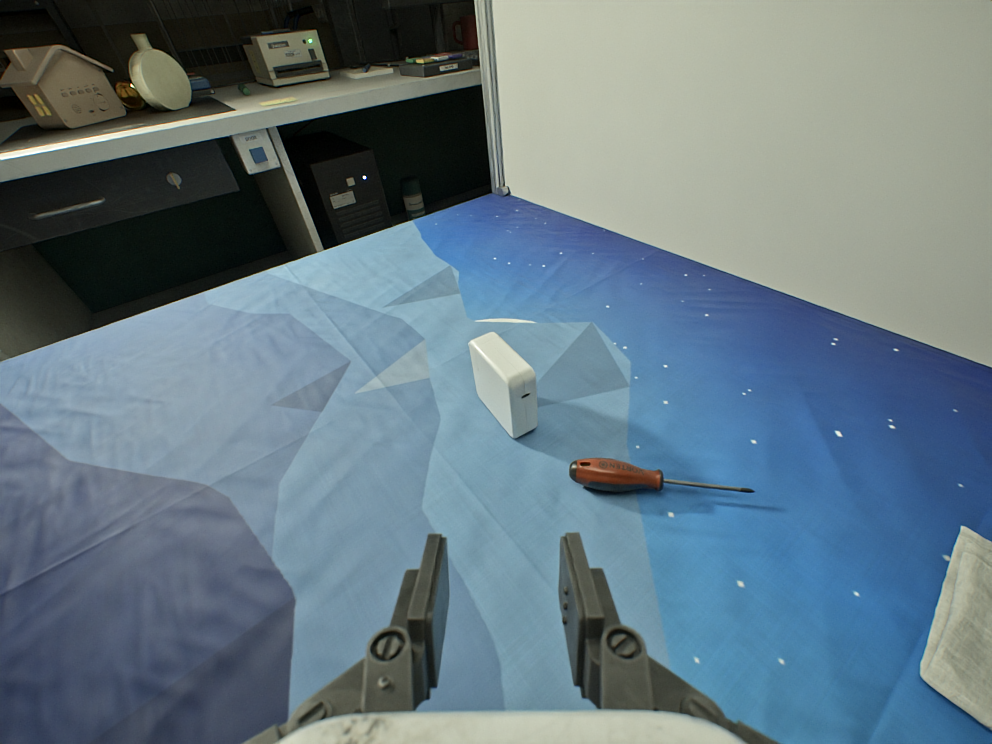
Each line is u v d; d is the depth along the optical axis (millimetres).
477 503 353
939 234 405
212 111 821
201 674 275
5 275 919
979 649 245
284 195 1045
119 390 511
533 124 767
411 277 667
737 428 389
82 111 810
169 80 865
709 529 319
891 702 236
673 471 360
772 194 505
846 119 421
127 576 330
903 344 455
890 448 359
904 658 250
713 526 321
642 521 329
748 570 295
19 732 260
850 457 356
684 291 570
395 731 80
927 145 384
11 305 879
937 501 321
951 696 230
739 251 568
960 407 385
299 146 1169
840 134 430
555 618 282
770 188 504
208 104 913
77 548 353
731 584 289
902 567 288
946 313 427
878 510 319
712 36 480
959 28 341
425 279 658
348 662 273
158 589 320
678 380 443
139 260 1284
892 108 391
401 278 668
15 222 699
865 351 452
